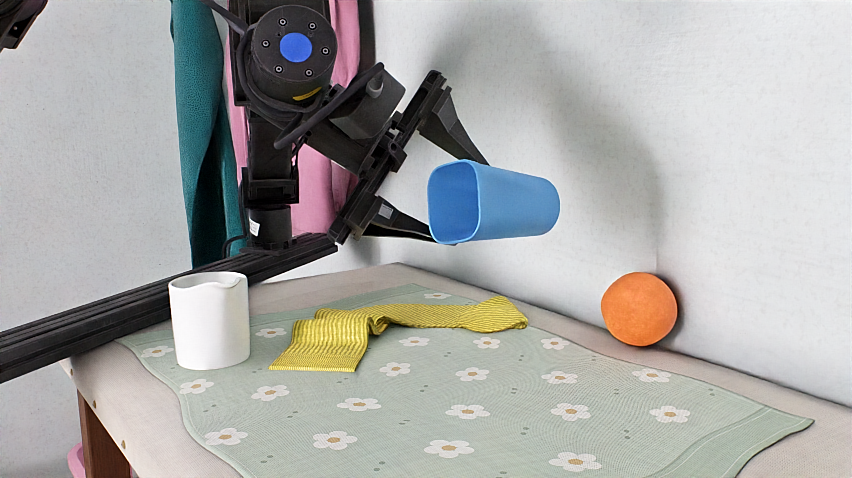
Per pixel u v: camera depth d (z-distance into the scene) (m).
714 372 0.773
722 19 0.767
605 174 0.914
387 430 0.656
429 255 1.234
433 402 0.711
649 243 0.873
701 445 0.619
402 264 1.271
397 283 1.136
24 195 1.848
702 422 0.660
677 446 0.618
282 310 1.016
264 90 0.626
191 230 1.750
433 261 1.227
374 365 0.806
